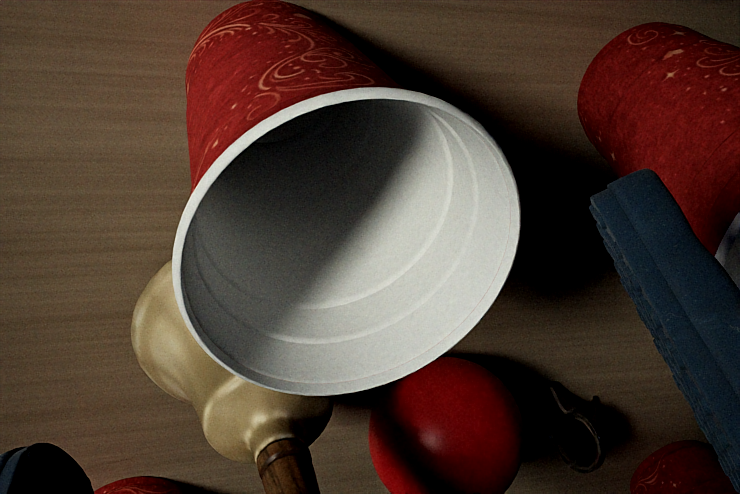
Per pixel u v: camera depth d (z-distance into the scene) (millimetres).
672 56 278
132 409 336
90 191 281
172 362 303
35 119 263
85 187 280
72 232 287
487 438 323
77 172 276
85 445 339
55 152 270
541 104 314
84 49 256
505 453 327
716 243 229
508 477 332
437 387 329
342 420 374
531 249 352
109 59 259
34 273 291
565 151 329
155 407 339
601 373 409
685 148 251
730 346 110
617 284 378
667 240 129
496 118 312
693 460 443
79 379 321
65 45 254
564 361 396
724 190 231
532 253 353
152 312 304
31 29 249
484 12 287
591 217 352
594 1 297
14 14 245
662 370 421
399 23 280
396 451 327
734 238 221
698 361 111
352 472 395
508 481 334
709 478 432
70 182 277
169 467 359
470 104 305
